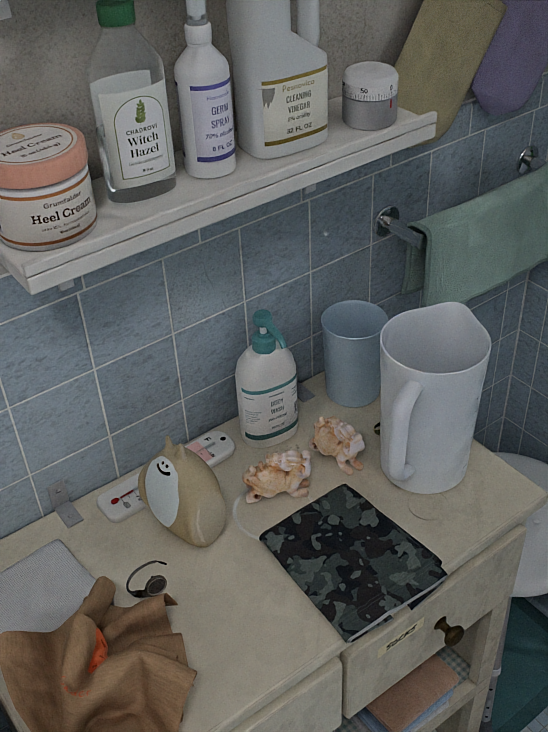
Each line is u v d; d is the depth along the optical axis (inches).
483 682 53.53
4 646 34.08
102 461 43.30
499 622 49.75
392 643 39.75
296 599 37.98
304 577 38.49
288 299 45.79
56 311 37.10
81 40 31.96
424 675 50.59
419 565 38.74
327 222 44.69
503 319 60.53
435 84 43.04
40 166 28.56
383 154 36.92
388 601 37.38
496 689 67.97
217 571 39.35
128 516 41.92
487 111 46.70
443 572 38.43
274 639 36.44
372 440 45.65
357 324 47.81
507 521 40.98
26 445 39.76
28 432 39.45
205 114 32.66
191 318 42.17
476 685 53.06
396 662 41.23
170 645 35.52
